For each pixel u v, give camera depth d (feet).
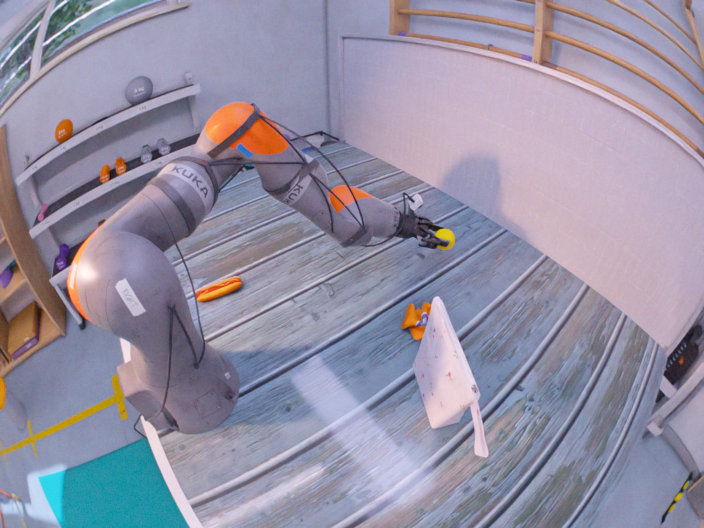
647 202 2.144
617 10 1.814
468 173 3.986
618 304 2.809
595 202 2.692
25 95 2.596
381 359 2.546
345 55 4.723
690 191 1.607
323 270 3.306
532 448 1.882
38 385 3.879
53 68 2.931
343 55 4.759
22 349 4.062
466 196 4.184
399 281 3.191
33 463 2.267
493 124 3.342
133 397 1.716
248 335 2.701
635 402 1.954
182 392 1.810
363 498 1.721
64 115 3.897
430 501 1.683
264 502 1.664
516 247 3.593
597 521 2.460
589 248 2.951
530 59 3.240
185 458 1.828
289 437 2.046
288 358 2.544
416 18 4.691
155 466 3.461
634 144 2.034
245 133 2.086
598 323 2.696
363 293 3.076
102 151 5.052
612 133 2.200
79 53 3.292
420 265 3.360
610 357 2.377
